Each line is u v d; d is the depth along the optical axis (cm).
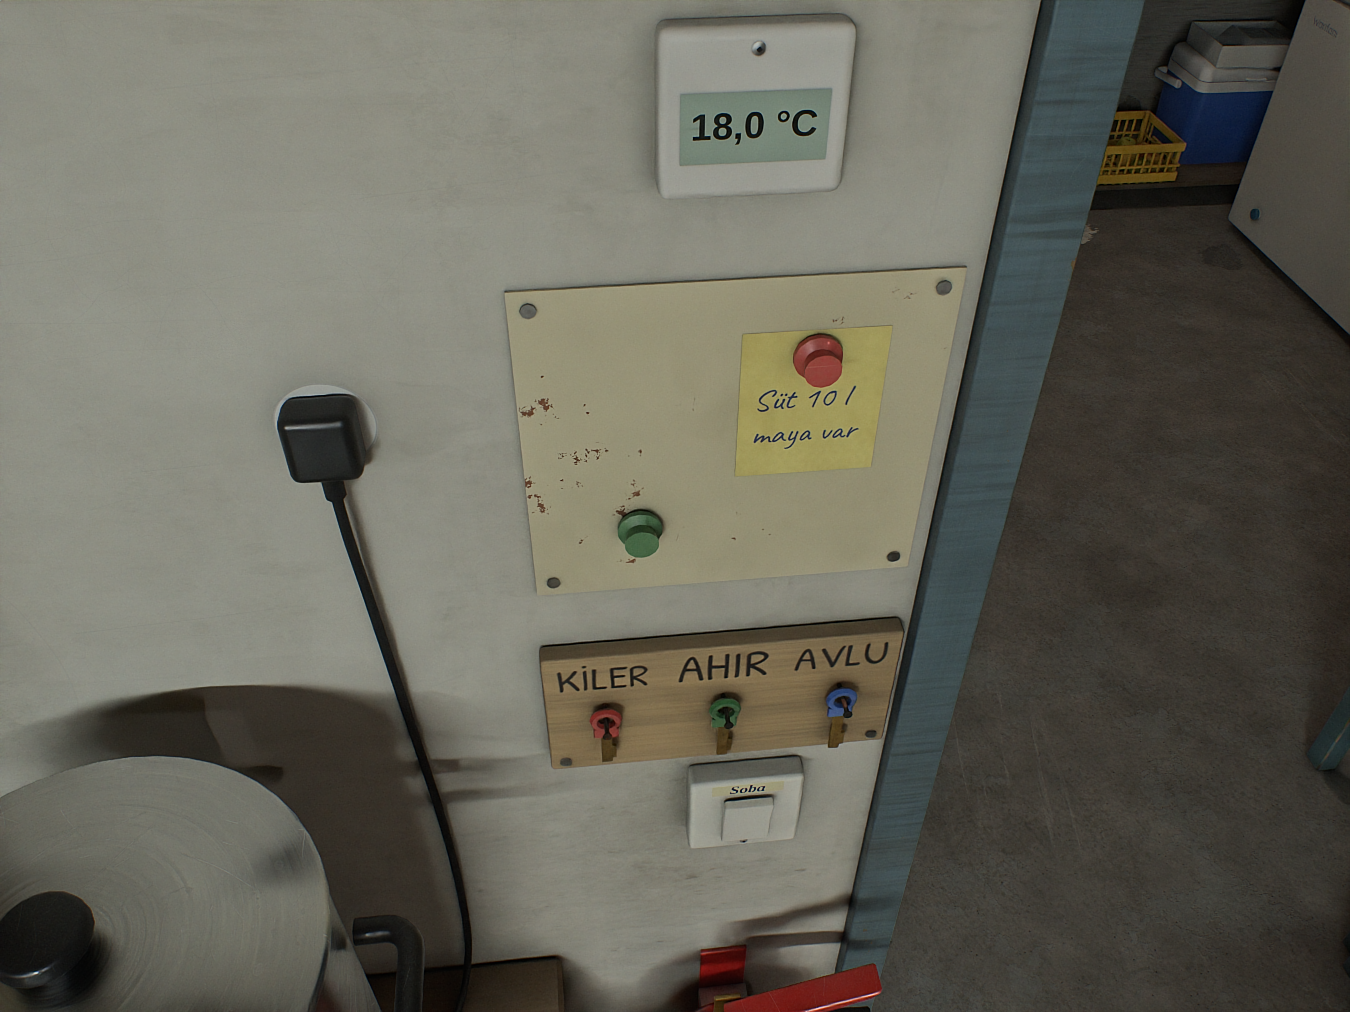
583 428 56.7
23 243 47.1
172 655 64.4
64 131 44.3
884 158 49.1
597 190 48.5
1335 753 205.0
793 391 56.6
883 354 55.7
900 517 63.4
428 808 77.1
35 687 64.9
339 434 52.5
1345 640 233.5
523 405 55.3
